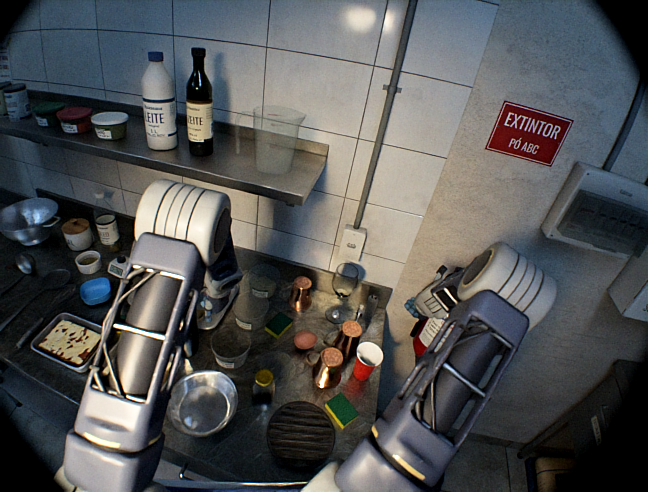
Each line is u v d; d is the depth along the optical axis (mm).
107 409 286
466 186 920
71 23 921
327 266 1199
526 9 656
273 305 1152
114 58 958
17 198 1447
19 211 1247
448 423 330
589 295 999
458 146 867
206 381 867
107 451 271
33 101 1078
